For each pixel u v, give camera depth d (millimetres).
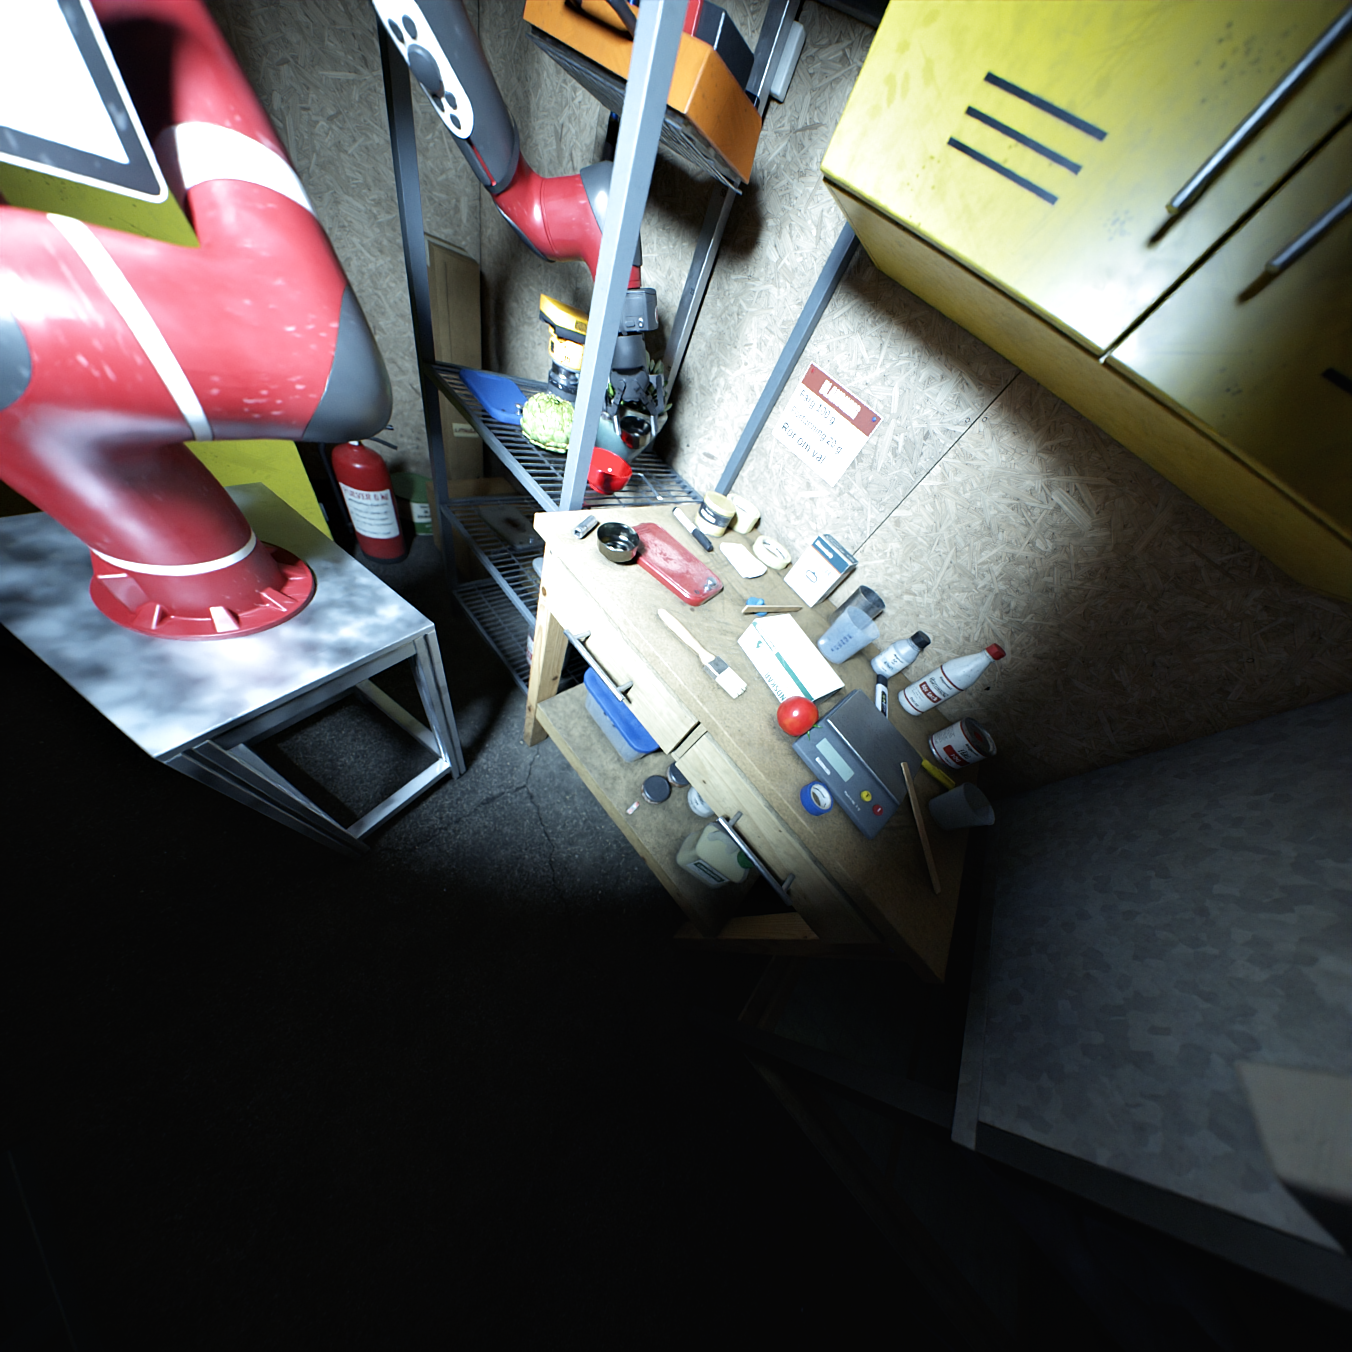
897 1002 1007
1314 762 429
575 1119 806
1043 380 509
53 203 514
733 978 1126
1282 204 251
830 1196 921
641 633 534
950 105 328
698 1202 814
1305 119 233
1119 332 324
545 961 948
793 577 831
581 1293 672
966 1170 836
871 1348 791
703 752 562
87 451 269
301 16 706
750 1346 721
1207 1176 262
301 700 465
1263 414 293
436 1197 664
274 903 784
